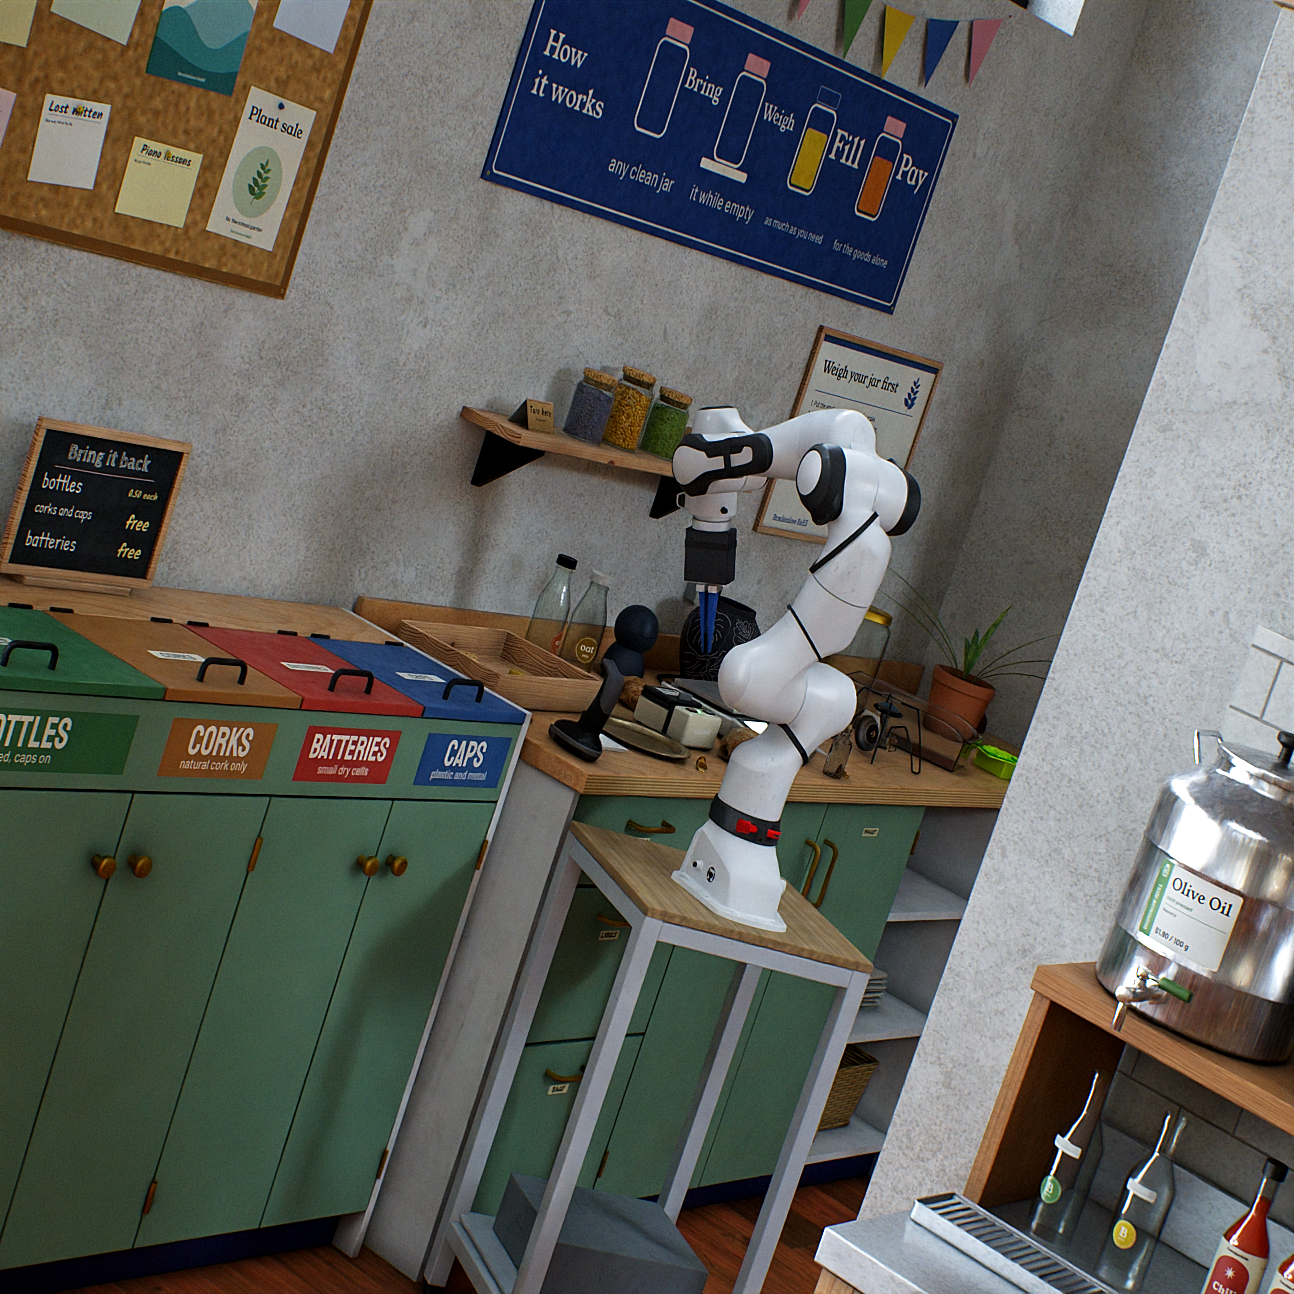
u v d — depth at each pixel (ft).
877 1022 20.131
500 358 16.972
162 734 13.404
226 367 15.155
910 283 20.382
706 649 16.678
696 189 17.904
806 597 14.993
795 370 19.584
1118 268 21.738
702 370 18.693
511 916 15.971
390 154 15.584
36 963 13.270
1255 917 10.560
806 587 15.017
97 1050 13.834
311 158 15.082
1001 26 20.134
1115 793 11.889
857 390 20.273
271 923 14.563
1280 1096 10.394
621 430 17.658
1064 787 12.024
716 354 18.756
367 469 16.363
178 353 14.836
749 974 16.307
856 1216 20.078
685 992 17.521
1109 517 11.964
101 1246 14.391
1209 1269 11.455
